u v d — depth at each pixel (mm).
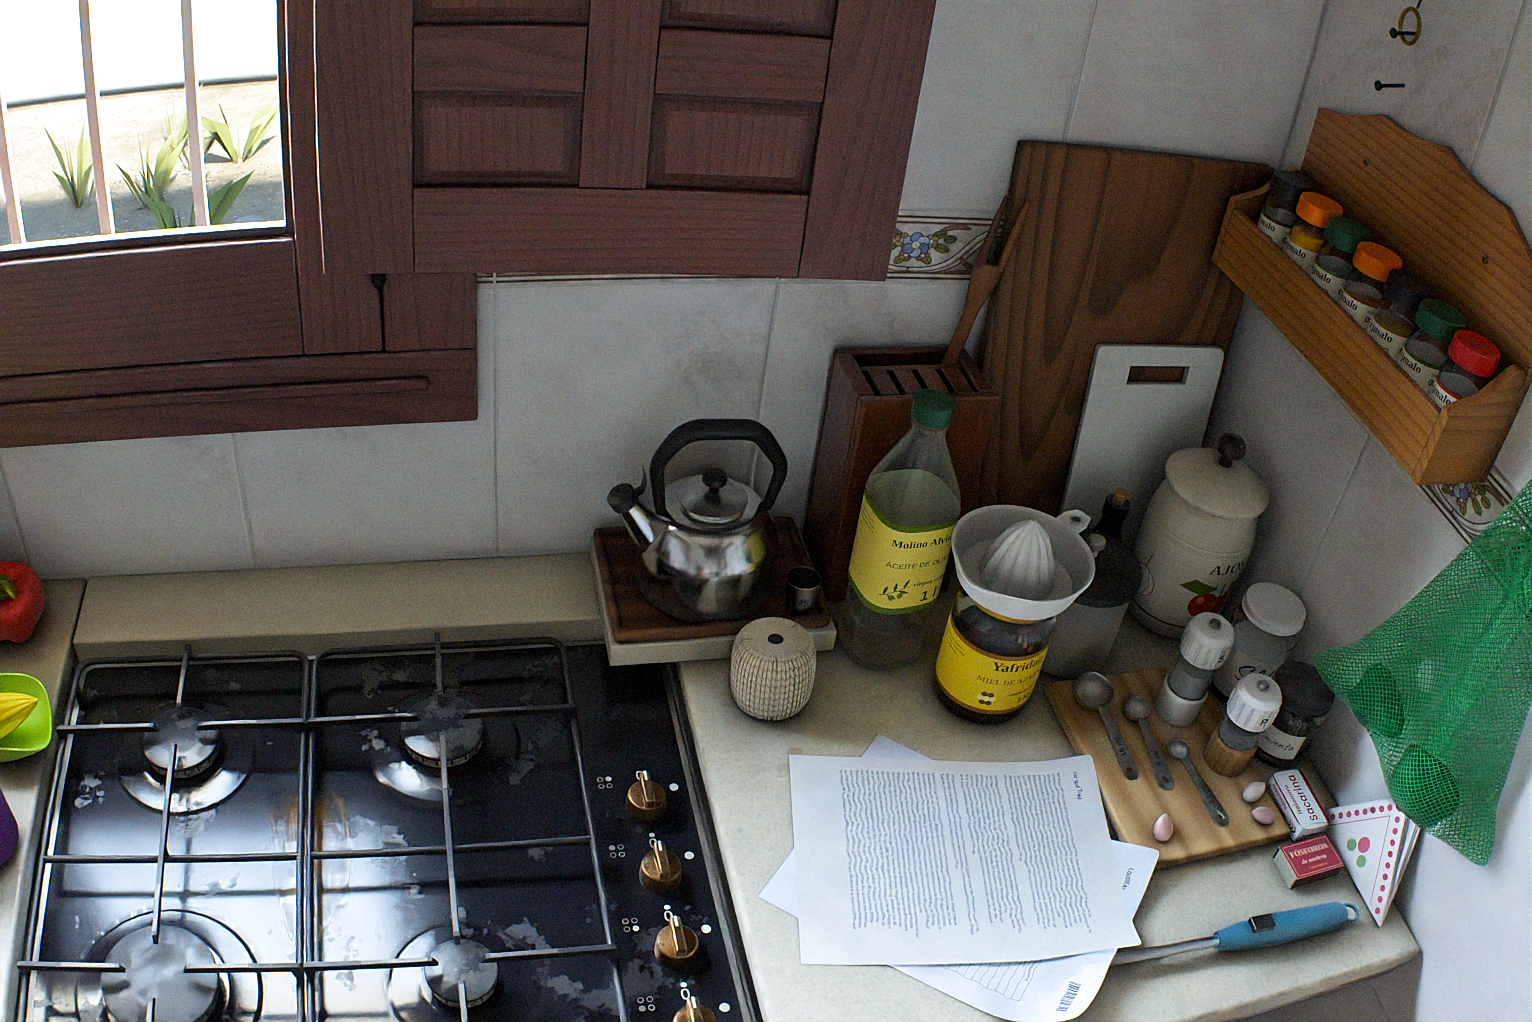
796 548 1267
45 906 877
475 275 1033
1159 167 1117
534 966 928
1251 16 1050
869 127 945
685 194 958
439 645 1127
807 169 969
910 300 1177
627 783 1087
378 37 832
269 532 1173
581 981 925
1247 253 1107
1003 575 1070
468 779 1062
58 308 941
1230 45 1067
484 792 1055
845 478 1173
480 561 1248
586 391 1160
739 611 1174
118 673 1089
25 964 788
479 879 986
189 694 1086
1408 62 956
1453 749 941
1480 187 885
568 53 869
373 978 895
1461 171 901
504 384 1135
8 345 947
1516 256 852
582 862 1015
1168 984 947
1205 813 1080
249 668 1124
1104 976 930
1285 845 1052
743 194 966
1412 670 1018
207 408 1044
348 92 855
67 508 1093
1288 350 1186
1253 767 1131
